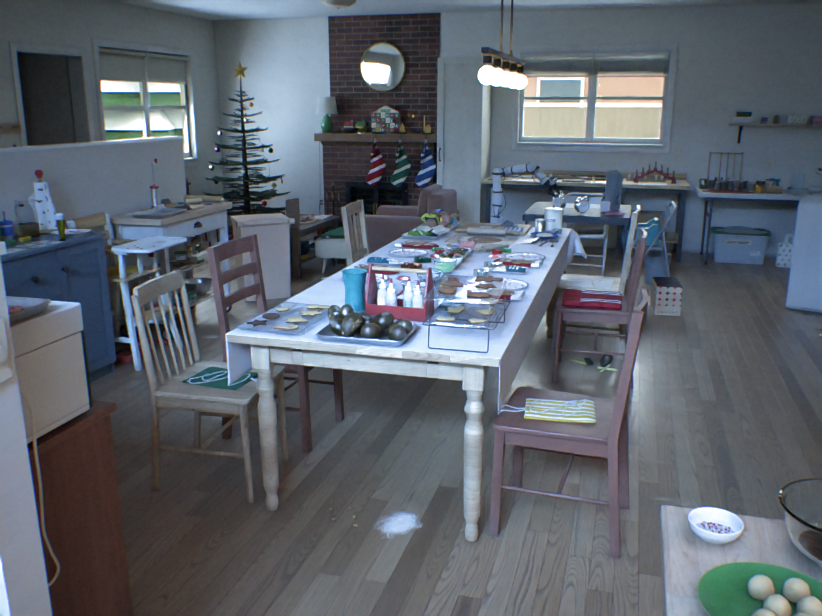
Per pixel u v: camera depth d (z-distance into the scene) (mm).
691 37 7990
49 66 7323
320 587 2587
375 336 2715
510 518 3023
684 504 3126
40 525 1744
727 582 1090
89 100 7343
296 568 2693
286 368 3539
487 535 2903
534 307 3435
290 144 9508
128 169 5345
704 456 3555
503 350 2647
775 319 5841
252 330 2879
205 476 3362
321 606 2488
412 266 3926
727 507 3101
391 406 4150
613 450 2665
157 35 8313
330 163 9120
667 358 4939
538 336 5409
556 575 2654
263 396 2939
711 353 5038
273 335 2817
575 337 5386
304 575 2653
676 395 4308
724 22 7870
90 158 4960
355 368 2804
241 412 3040
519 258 4233
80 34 7164
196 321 5775
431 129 8968
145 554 2772
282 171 9627
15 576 1424
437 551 2799
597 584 2603
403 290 3485
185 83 8969
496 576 2649
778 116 7872
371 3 7848
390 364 2762
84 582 1906
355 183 9070
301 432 3580
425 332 2856
